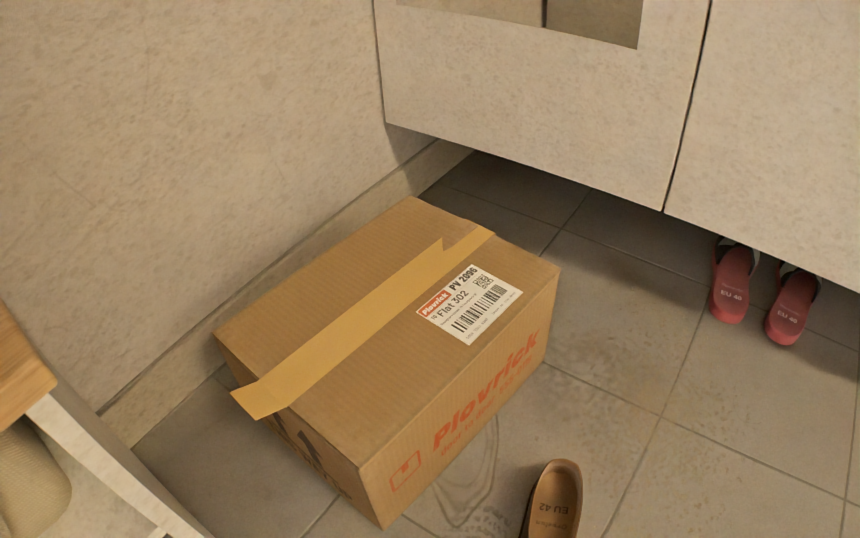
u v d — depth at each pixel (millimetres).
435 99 794
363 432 477
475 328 564
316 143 778
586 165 712
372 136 884
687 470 617
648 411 687
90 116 463
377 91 846
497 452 656
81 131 461
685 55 534
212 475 632
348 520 592
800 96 478
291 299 605
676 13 509
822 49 434
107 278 554
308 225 837
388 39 769
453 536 576
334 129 798
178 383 699
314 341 556
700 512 572
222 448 663
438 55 738
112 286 564
